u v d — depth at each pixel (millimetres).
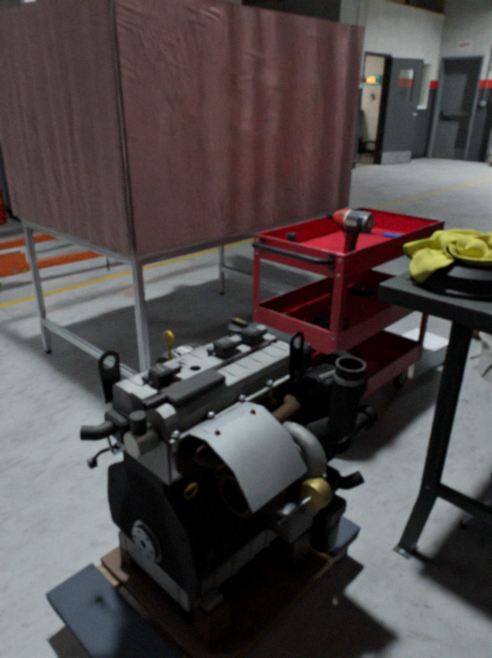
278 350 1210
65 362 2708
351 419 1066
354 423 1077
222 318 3263
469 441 2106
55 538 1629
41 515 1718
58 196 2109
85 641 1179
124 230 1817
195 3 1726
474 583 1488
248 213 2208
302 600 1434
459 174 9627
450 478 1899
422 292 1243
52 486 1846
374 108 12780
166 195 1867
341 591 1461
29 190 2293
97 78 1672
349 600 1435
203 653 1162
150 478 1070
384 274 2443
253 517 1243
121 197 1770
